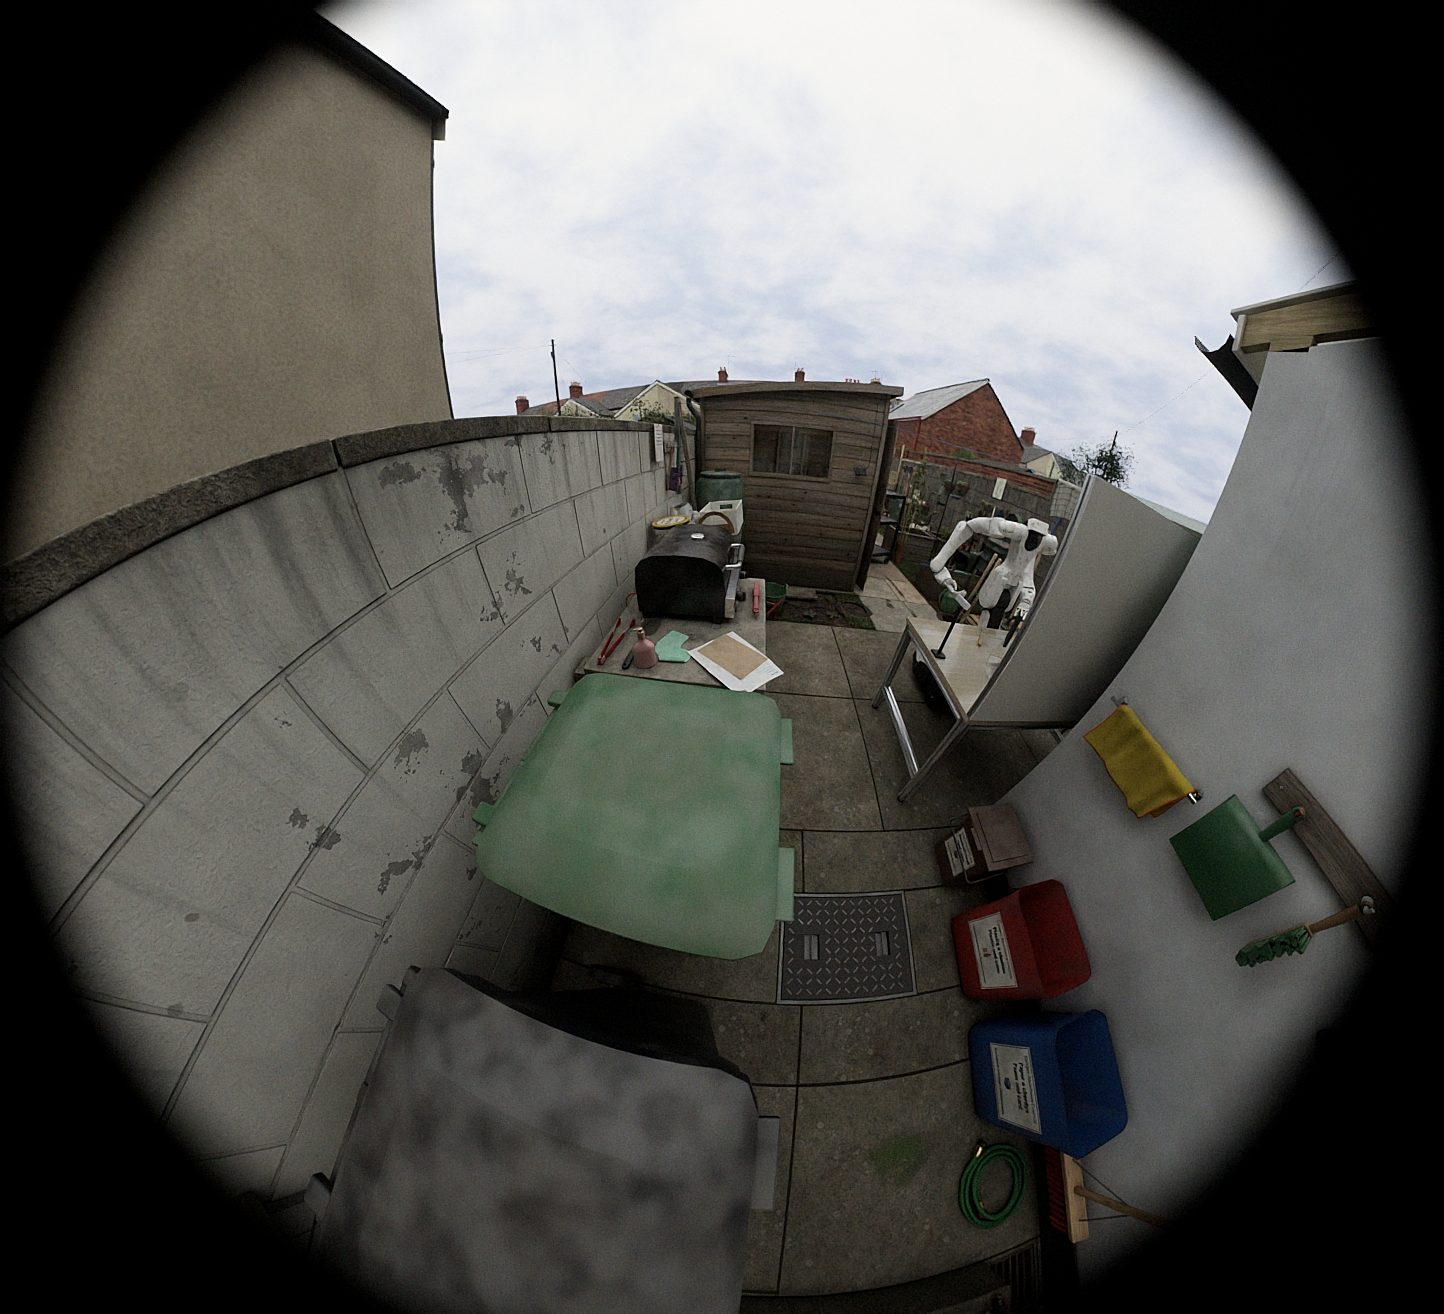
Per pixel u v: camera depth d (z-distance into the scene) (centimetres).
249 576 13.0
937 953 75.3
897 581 366.7
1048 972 41.9
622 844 36.7
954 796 133.8
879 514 281.2
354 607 29.2
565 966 77.3
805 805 140.0
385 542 33.3
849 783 148.5
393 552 35.2
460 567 51.1
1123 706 47.4
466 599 53.9
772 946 88.8
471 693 56.8
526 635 75.9
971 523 141.1
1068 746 70.7
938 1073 38.1
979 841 83.2
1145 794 34.1
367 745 31.3
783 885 35.7
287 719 18.4
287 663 18.9
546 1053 15.3
